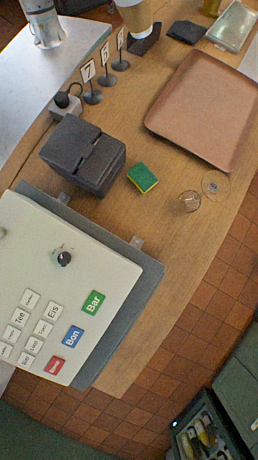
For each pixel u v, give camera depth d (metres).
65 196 0.486
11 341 0.295
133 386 1.354
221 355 1.363
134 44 0.507
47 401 1.345
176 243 0.484
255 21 0.497
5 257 0.289
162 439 1.325
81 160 0.381
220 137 0.492
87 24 0.600
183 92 0.499
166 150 0.494
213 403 1.143
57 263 0.306
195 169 0.492
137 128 0.497
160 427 1.333
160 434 1.329
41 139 0.496
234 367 1.177
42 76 0.587
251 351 1.132
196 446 0.997
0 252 0.289
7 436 1.037
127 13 0.192
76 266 0.313
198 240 0.484
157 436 1.327
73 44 0.594
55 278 0.307
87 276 0.318
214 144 0.491
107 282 0.326
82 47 0.593
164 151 0.494
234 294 1.385
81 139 0.371
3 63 0.592
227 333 1.372
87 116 0.499
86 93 0.496
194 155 0.494
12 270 0.292
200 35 0.498
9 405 1.324
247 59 0.511
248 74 0.507
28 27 0.602
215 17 0.515
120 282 0.331
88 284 0.320
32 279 0.300
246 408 0.862
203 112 0.496
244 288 1.387
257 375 0.959
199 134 0.493
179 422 1.261
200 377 1.356
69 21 0.602
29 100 0.583
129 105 0.500
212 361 1.362
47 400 1.346
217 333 1.372
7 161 0.494
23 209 0.292
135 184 0.486
